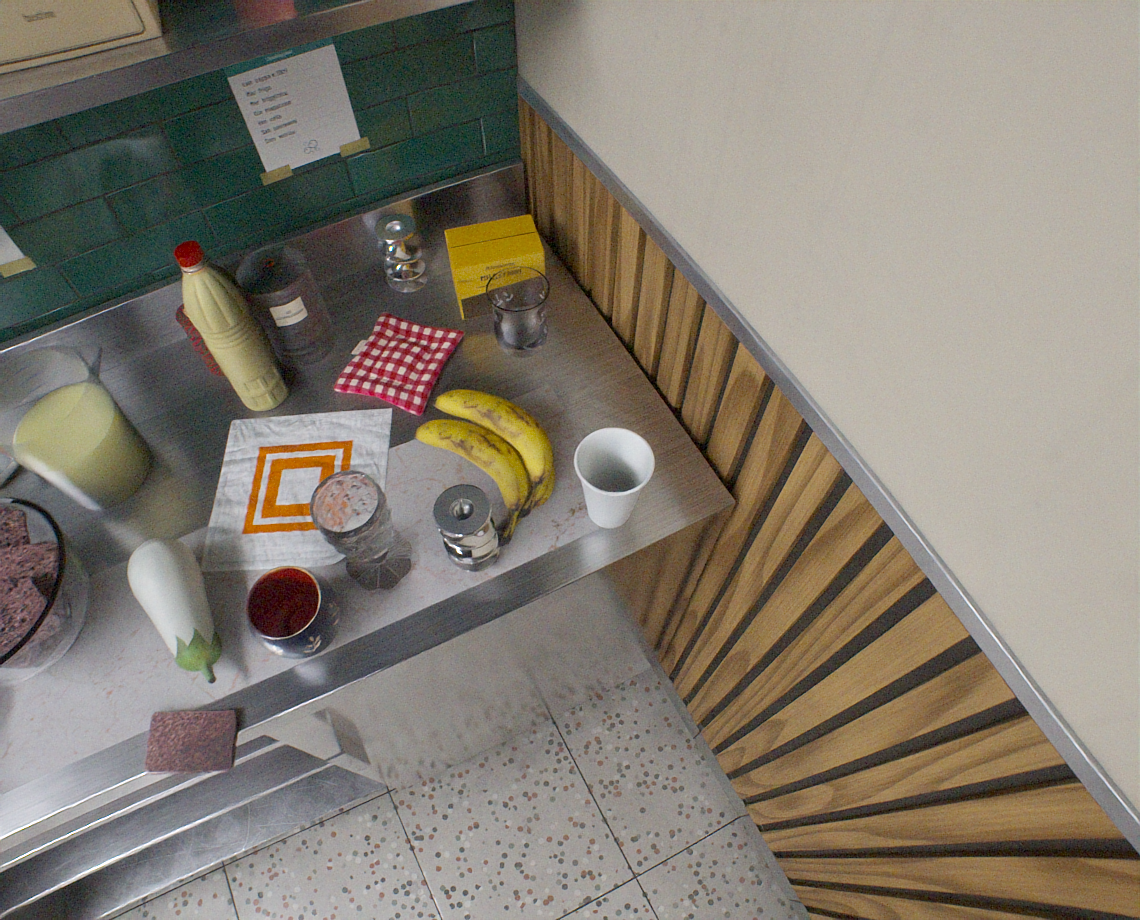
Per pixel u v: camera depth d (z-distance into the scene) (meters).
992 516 0.461
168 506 0.803
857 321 0.517
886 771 0.733
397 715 0.871
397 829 1.400
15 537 0.663
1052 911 0.559
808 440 0.657
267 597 0.705
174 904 1.302
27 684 0.682
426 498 0.811
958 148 0.369
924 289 0.440
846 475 0.620
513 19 0.833
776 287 0.596
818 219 0.508
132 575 0.679
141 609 0.731
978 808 0.590
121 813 0.840
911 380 0.488
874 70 0.398
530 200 1.061
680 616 1.170
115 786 0.632
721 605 1.017
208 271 0.698
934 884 0.722
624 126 0.714
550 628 0.869
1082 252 0.327
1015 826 0.548
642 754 1.491
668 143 0.652
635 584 0.890
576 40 0.723
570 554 0.776
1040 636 0.456
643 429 0.865
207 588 0.747
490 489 0.818
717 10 0.501
